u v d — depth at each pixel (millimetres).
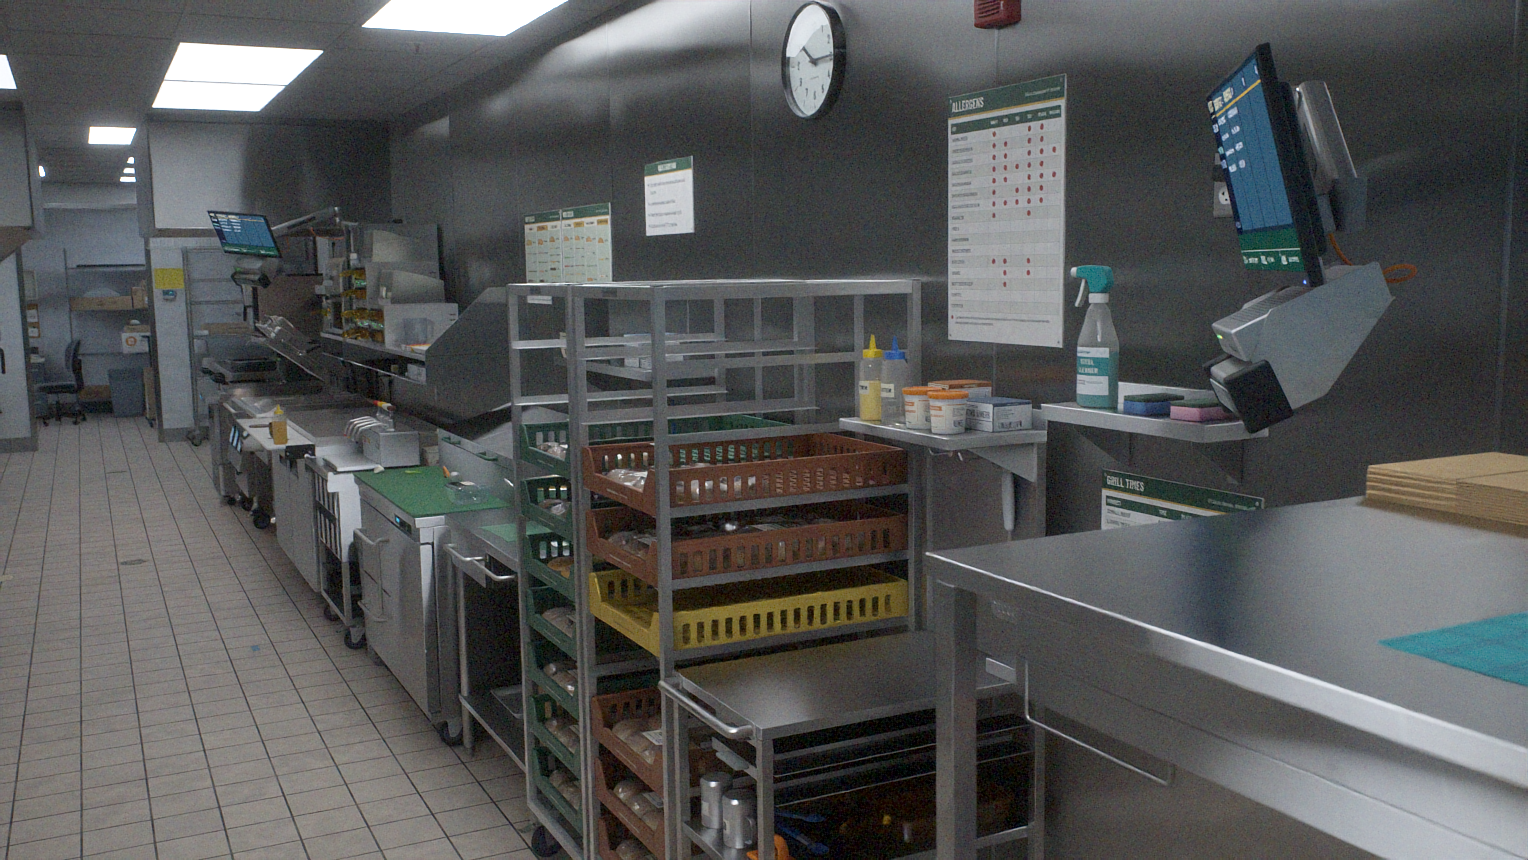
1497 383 1977
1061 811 2965
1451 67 2009
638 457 3531
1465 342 2020
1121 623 925
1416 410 2102
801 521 3622
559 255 5770
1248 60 1564
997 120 2985
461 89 7016
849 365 3650
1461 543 1142
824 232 3720
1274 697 809
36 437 14048
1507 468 1329
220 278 14173
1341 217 1714
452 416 7703
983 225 3058
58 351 17669
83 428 16078
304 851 4219
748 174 4113
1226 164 1914
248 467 9444
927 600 3250
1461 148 2004
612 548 3319
